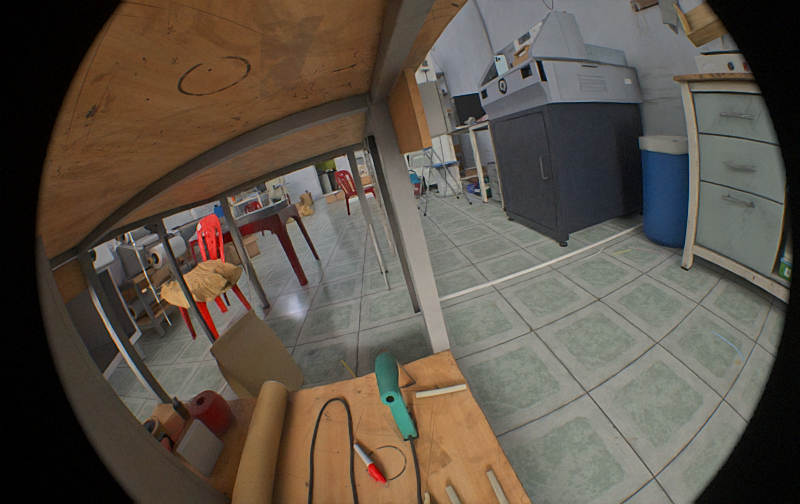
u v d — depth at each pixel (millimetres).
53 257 194
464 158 4806
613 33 1003
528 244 1394
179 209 885
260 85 225
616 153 1134
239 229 1488
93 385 113
